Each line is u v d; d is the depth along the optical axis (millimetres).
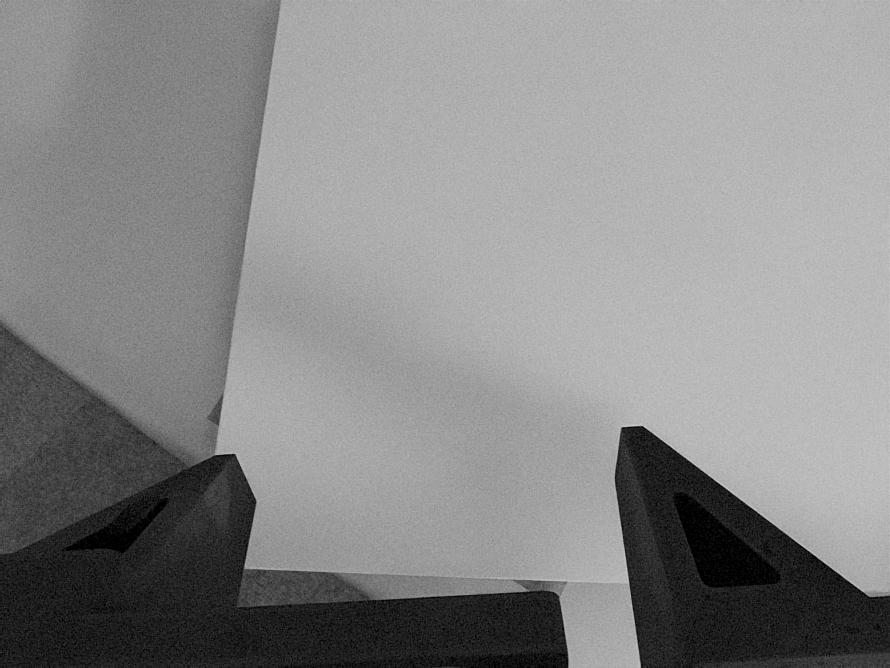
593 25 263
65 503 931
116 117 268
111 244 250
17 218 252
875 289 228
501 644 74
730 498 114
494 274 226
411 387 212
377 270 225
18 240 249
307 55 254
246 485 138
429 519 198
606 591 214
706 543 117
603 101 251
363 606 79
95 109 269
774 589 101
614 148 244
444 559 195
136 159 262
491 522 199
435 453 205
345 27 259
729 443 209
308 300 221
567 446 207
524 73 254
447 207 234
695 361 217
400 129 244
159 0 288
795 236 234
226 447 204
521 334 219
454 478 203
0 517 922
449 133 244
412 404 210
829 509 203
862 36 265
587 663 207
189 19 285
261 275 223
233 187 259
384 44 257
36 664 77
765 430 210
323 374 212
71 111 268
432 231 230
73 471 946
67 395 981
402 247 228
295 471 202
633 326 221
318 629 77
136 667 76
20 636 80
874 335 222
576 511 200
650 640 118
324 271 224
